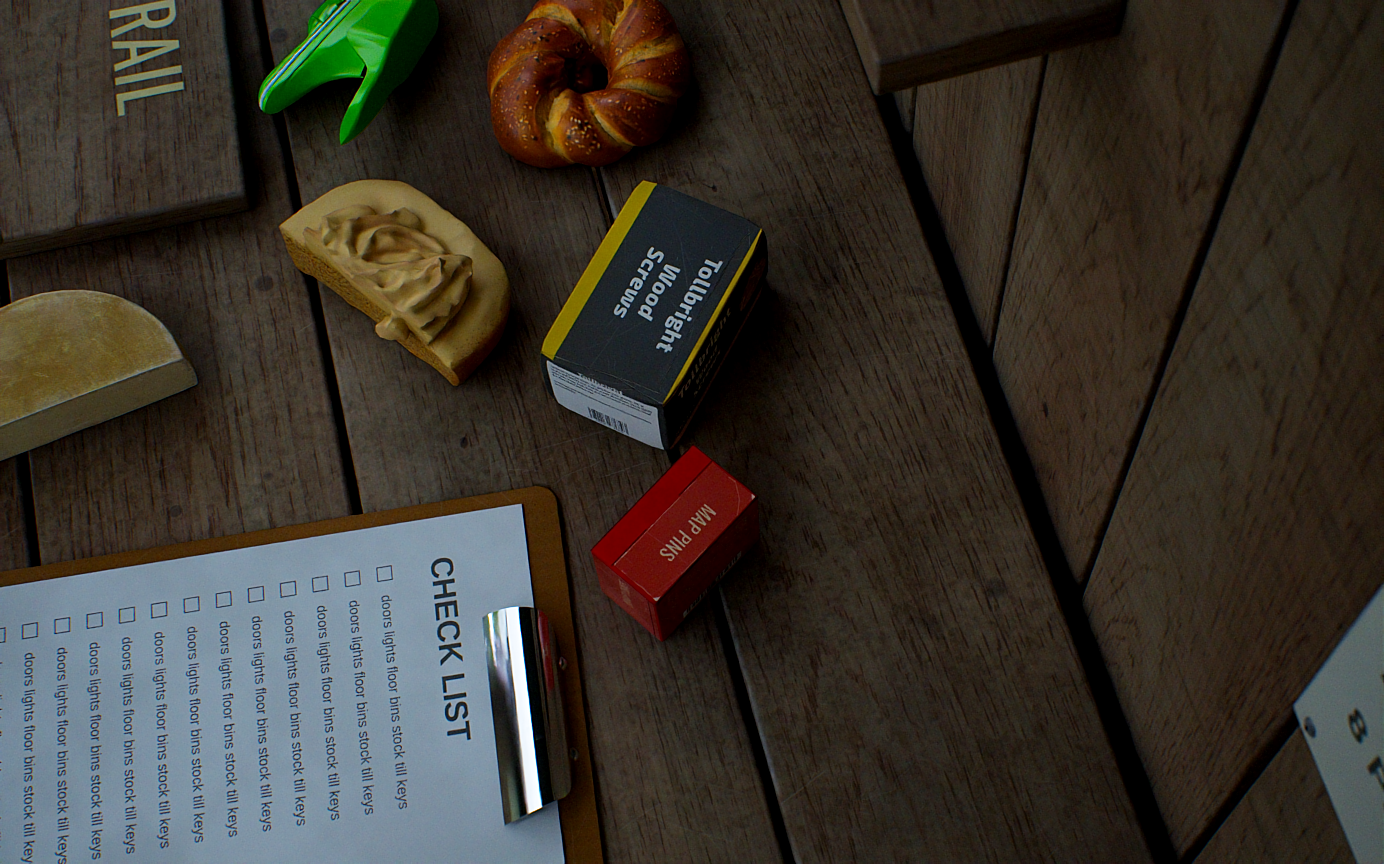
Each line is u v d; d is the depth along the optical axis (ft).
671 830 2.821
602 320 3.005
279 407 3.156
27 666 2.964
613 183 3.314
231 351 3.206
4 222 3.268
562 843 2.810
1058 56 2.397
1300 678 2.099
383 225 3.134
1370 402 1.736
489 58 3.442
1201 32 1.912
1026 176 2.683
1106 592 2.823
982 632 2.931
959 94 2.941
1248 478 2.102
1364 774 1.951
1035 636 2.924
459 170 3.341
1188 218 2.083
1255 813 2.381
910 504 3.028
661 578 2.816
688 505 2.864
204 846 2.829
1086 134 2.365
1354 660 1.900
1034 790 2.821
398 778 2.859
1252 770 2.383
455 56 3.447
